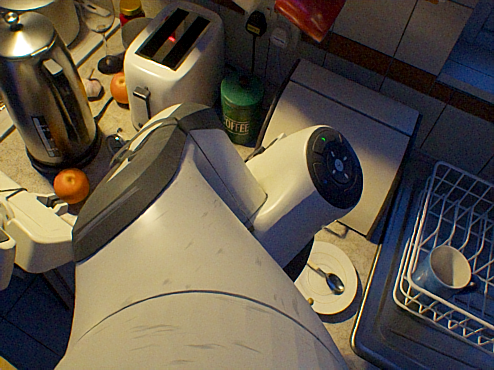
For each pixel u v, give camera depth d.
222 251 0.147
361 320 0.809
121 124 1.017
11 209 0.568
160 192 0.175
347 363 0.770
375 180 0.846
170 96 0.866
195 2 1.078
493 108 0.891
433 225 0.951
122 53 1.148
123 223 0.167
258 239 0.339
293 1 0.629
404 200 0.971
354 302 0.833
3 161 0.931
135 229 0.164
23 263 0.555
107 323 0.113
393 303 0.844
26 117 0.790
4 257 0.499
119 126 1.013
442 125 0.979
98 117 1.007
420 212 0.966
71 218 0.873
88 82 1.026
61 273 1.374
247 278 0.133
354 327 0.804
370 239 0.912
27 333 1.629
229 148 0.357
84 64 1.112
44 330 1.639
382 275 0.866
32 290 1.717
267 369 0.089
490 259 0.888
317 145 0.347
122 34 1.046
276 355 0.096
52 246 0.555
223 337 0.096
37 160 0.904
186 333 0.096
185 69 0.863
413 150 1.059
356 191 0.358
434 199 0.987
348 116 0.879
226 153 0.349
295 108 0.889
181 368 0.084
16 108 0.777
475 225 0.961
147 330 0.099
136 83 0.876
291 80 0.943
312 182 0.337
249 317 0.108
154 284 0.129
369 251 0.896
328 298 0.825
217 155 0.340
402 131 0.866
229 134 0.999
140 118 0.954
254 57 1.050
